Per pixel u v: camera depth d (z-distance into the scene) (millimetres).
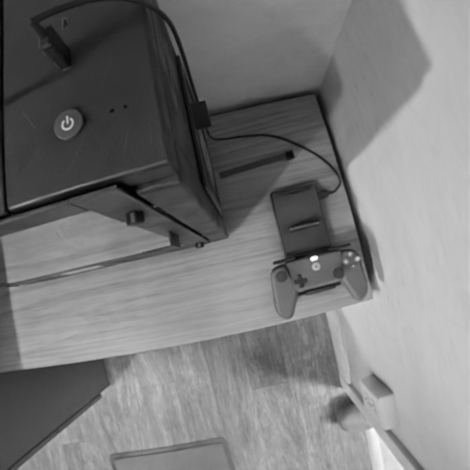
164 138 161
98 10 173
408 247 399
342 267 486
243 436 973
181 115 247
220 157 567
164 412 994
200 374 1005
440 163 288
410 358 450
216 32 378
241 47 421
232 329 531
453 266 303
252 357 1004
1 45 175
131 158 159
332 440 956
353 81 434
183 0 313
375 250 518
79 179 159
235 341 1013
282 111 572
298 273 488
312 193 528
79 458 983
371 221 509
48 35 145
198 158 284
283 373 993
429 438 414
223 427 979
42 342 543
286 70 503
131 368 1016
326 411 970
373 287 563
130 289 547
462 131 244
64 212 174
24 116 166
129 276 550
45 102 167
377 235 496
